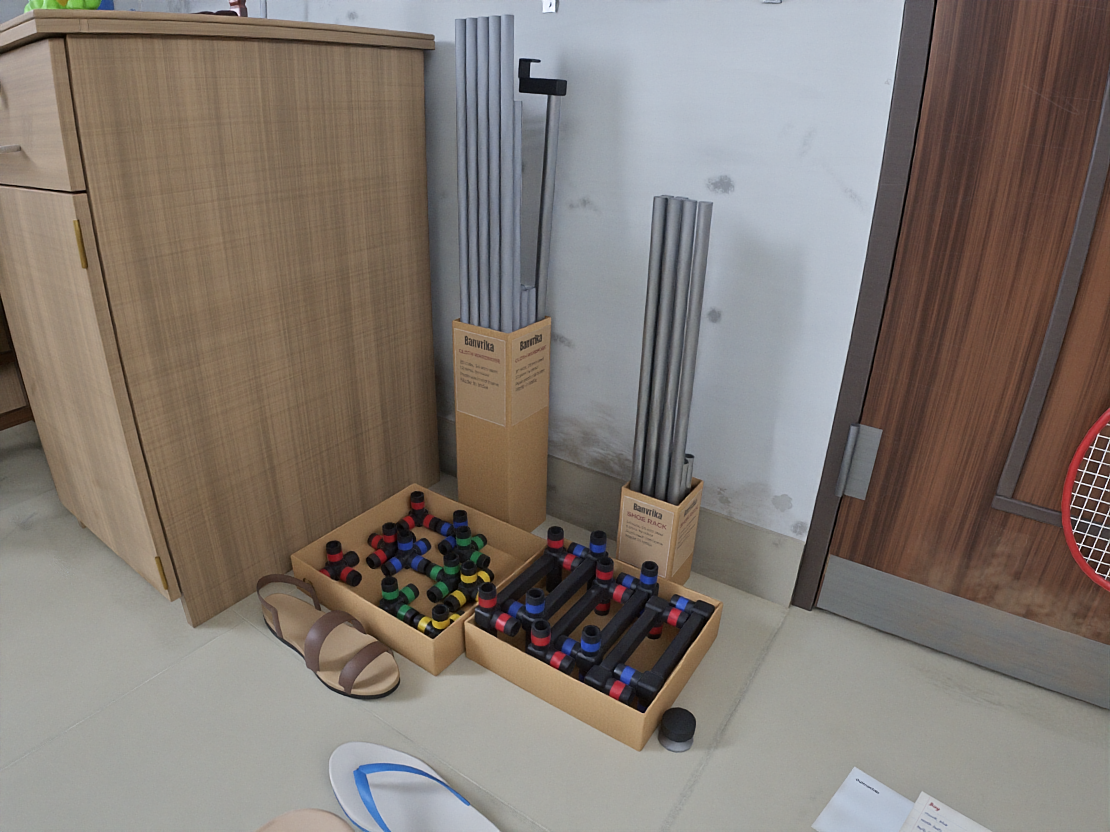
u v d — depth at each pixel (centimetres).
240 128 75.2
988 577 76.2
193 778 65.5
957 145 64.5
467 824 61.7
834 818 62.9
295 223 85.1
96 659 79.7
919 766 68.1
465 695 78.4
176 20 64.6
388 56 90.0
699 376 90.7
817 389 81.8
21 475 120.2
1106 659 70.1
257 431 88.1
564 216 94.8
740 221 80.6
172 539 80.8
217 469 84.2
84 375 75.1
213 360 80.1
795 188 75.6
